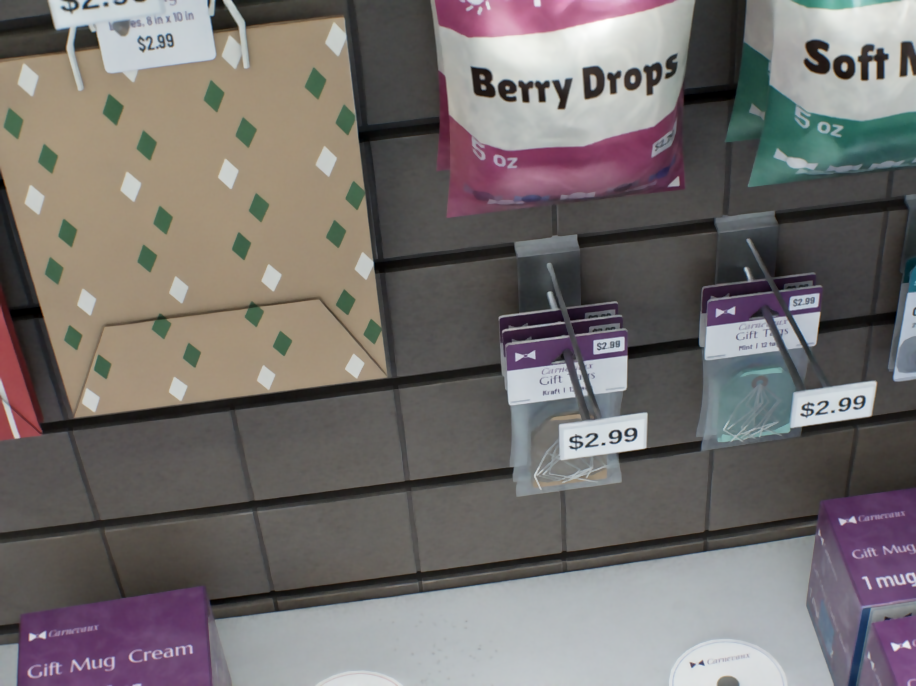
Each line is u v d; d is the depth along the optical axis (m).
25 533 1.057
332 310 0.916
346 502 1.069
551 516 1.108
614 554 1.145
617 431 0.816
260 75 0.807
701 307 0.960
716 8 0.862
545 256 0.952
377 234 0.931
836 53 0.745
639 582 1.134
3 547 1.052
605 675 1.067
